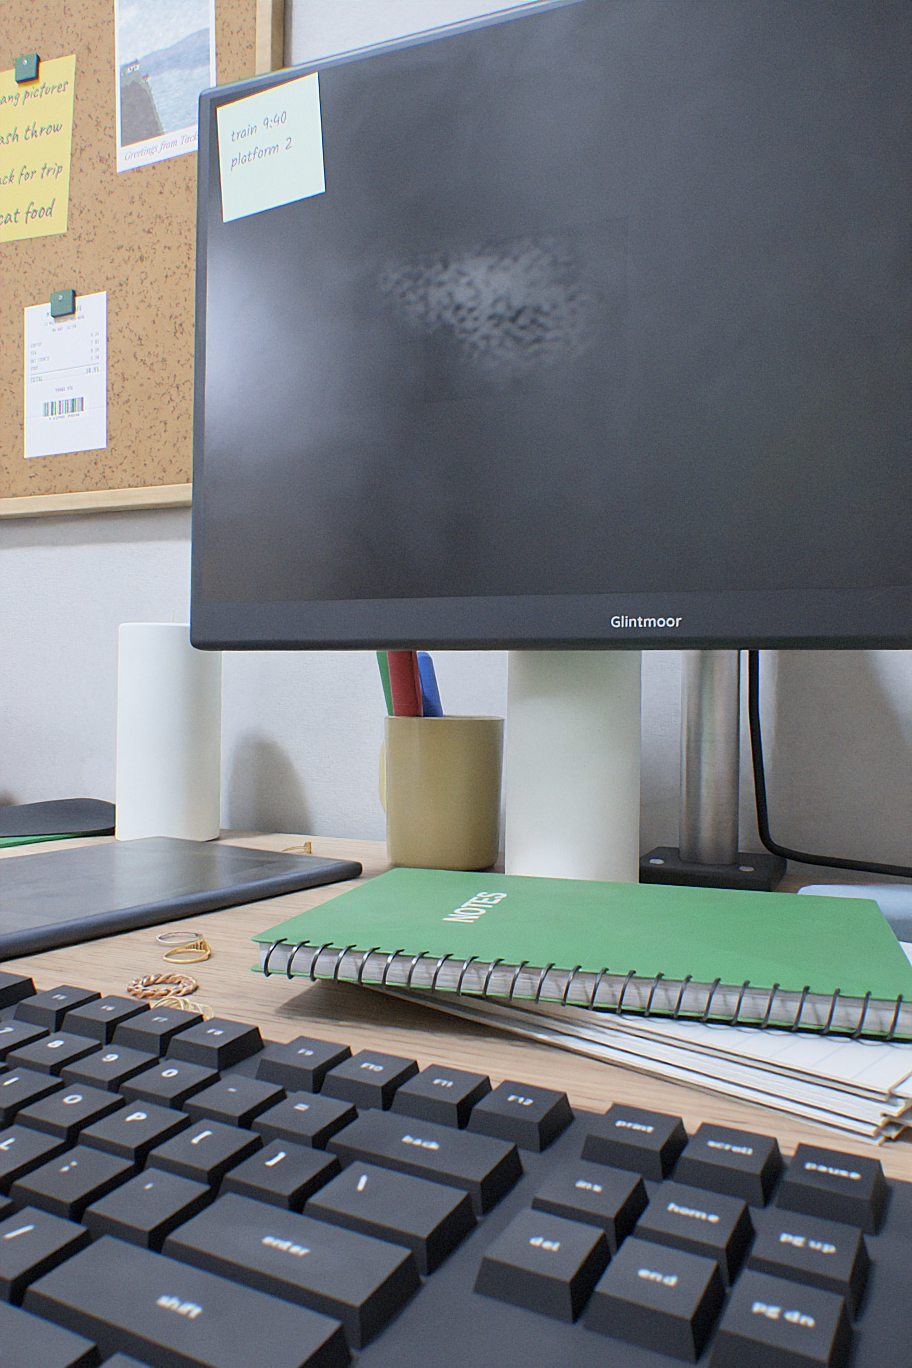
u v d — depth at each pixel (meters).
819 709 0.647
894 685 0.630
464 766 0.616
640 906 0.408
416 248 0.504
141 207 0.849
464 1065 0.304
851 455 0.424
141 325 0.848
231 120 0.548
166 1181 0.186
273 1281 0.158
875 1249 0.172
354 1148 0.198
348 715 0.782
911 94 0.416
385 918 0.380
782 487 0.434
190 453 0.826
